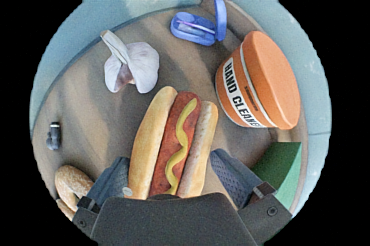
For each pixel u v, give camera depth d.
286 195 0.083
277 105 0.064
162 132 0.079
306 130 0.138
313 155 0.131
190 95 0.082
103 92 0.107
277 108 0.065
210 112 0.085
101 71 0.108
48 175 0.057
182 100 0.081
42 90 0.059
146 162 0.070
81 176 0.074
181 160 0.076
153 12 0.132
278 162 0.112
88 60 0.103
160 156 0.077
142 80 0.085
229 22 0.156
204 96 0.136
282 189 0.076
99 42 0.108
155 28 0.131
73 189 0.059
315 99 0.098
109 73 0.078
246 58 0.076
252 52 0.068
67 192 0.056
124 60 0.076
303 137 0.149
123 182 0.065
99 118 0.104
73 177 0.065
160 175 0.073
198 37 0.128
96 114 0.103
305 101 0.131
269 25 0.107
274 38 0.121
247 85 0.085
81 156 0.091
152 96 0.121
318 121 0.102
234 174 0.055
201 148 0.078
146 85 0.090
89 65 0.103
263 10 0.088
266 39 0.078
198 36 0.134
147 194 0.070
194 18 0.130
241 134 0.145
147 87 0.093
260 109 0.084
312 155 0.136
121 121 0.110
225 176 0.065
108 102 0.108
